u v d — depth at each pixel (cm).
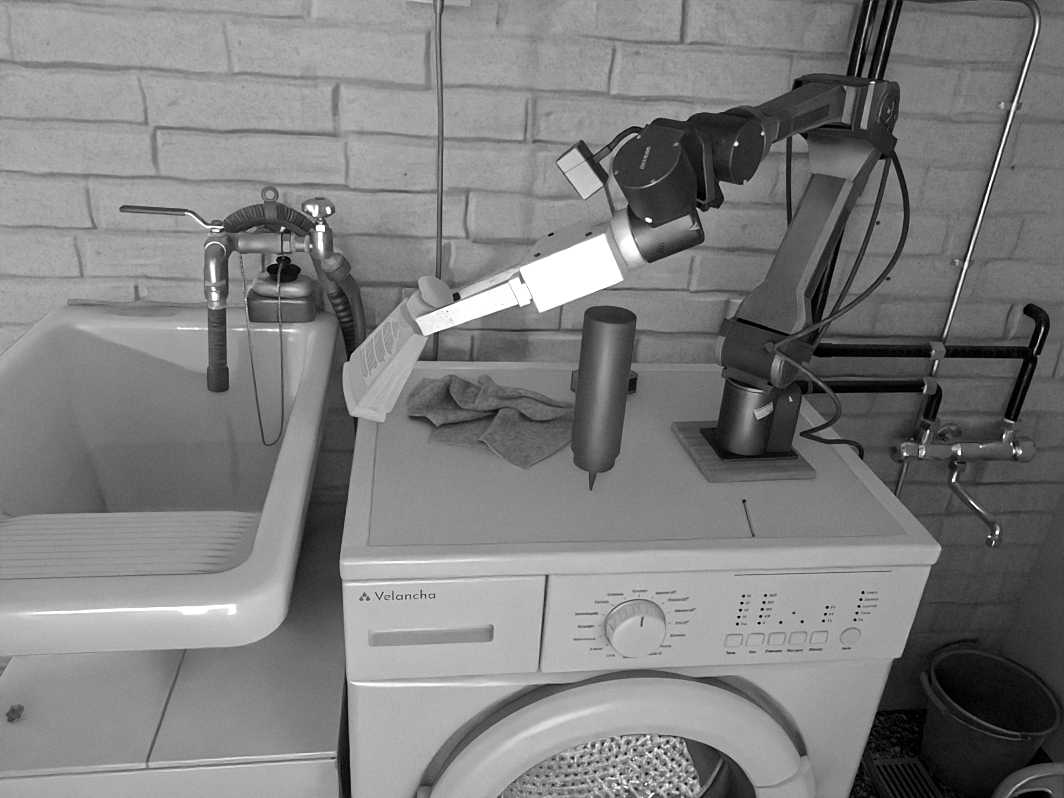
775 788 95.6
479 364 121.0
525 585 83.5
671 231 72.1
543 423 105.9
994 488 160.6
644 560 83.3
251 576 70.5
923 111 127.1
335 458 139.8
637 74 119.2
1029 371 143.4
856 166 93.2
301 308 120.6
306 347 121.6
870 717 99.4
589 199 73.6
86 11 107.5
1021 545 168.0
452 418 103.2
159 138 115.1
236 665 108.3
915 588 90.3
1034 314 141.5
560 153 122.6
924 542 87.9
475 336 134.0
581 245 71.4
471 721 93.4
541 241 79.9
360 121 117.2
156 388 121.9
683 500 92.4
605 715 87.9
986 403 151.7
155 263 122.0
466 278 129.1
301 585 123.1
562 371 121.3
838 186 94.5
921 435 146.4
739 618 89.0
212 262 104.3
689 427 105.8
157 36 109.4
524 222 126.3
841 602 89.8
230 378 122.8
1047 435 156.6
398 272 126.9
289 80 113.8
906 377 147.5
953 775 165.2
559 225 127.0
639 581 85.1
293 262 124.6
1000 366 148.4
